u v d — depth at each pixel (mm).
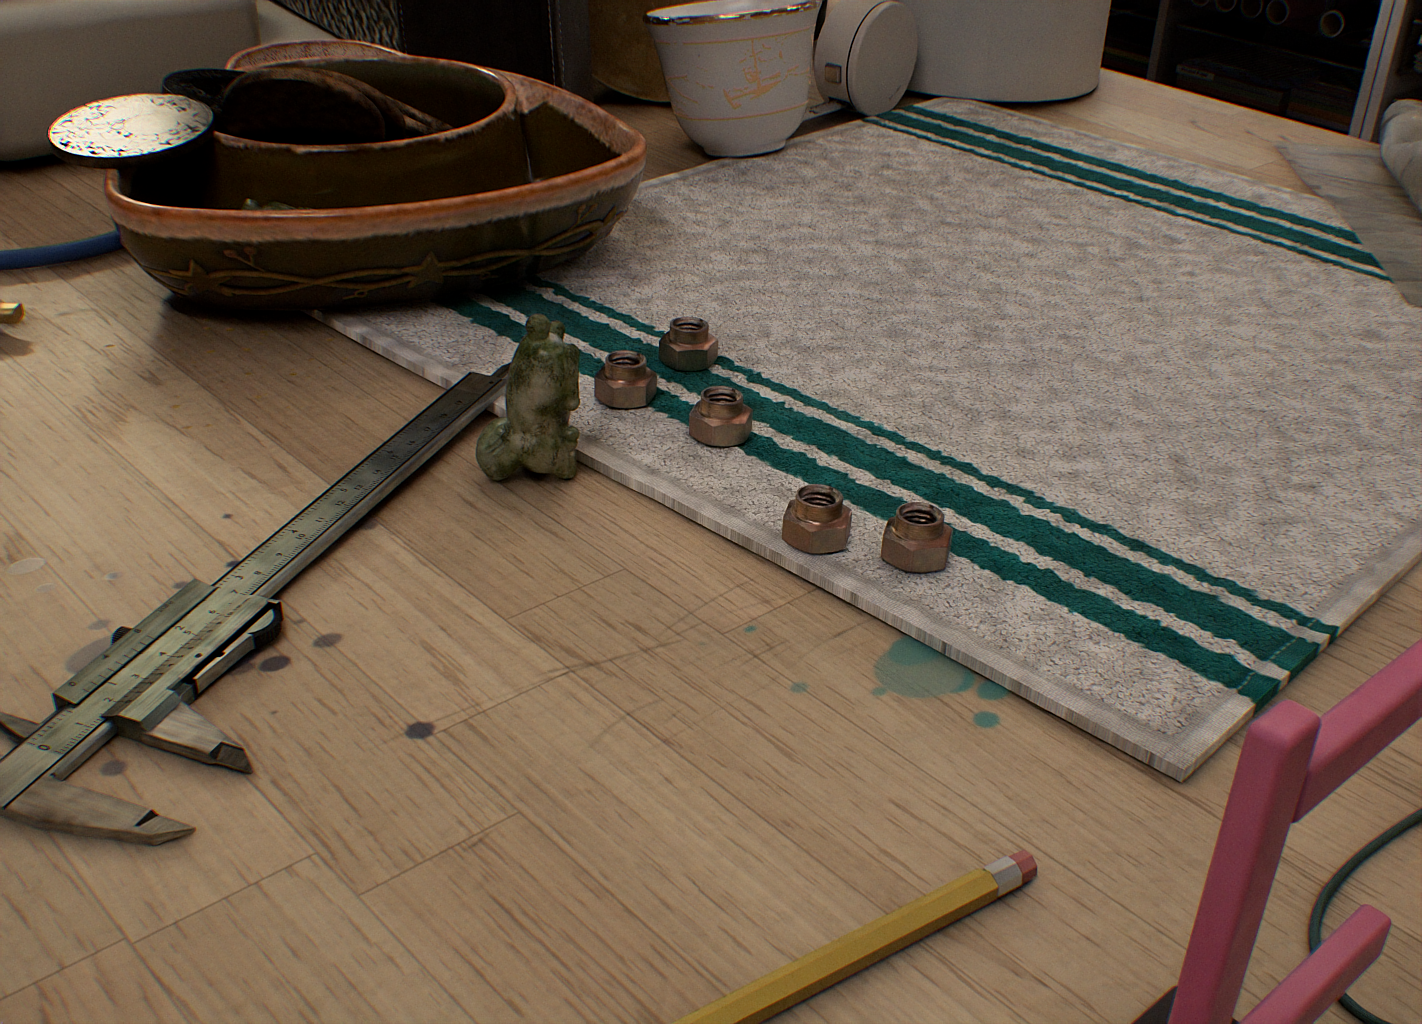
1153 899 341
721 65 733
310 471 485
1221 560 459
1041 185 758
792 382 550
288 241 535
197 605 409
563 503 476
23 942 313
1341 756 208
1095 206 734
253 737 372
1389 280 672
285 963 312
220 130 667
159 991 304
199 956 312
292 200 589
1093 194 750
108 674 382
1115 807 367
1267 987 321
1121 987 318
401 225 540
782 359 567
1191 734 385
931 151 796
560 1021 303
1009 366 572
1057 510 479
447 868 338
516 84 670
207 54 736
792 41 738
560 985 311
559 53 697
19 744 360
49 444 491
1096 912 337
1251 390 564
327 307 576
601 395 524
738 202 714
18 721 369
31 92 688
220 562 437
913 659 414
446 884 333
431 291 581
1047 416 536
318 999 304
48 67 689
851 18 828
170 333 567
